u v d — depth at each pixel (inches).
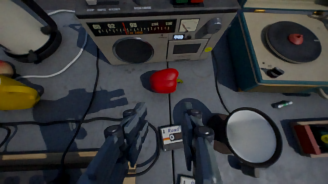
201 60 16.26
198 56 15.12
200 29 10.97
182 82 14.40
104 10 8.69
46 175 9.82
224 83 15.20
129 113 4.82
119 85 14.76
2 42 12.64
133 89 14.63
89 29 9.94
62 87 14.49
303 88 12.57
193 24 10.29
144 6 8.95
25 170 9.95
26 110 13.48
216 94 14.67
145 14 9.04
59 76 14.96
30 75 14.91
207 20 10.09
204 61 16.22
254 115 9.90
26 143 12.37
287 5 14.75
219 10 9.26
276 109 14.23
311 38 12.63
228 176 11.83
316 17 14.38
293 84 11.70
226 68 15.94
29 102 12.61
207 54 15.00
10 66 14.12
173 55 14.44
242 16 14.28
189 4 9.08
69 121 12.93
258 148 9.65
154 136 12.89
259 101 14.51
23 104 12.13
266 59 12.18
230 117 10.07
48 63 15.54
